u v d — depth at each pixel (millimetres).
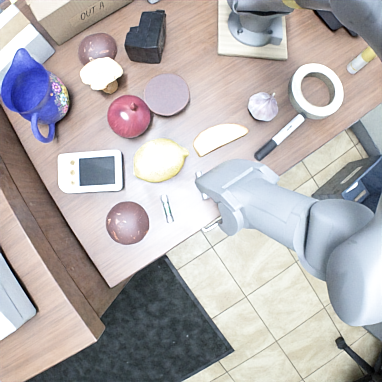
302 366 1315
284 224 295
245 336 1320
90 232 534
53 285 383
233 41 527
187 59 538
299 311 1320
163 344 1318
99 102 538
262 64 537
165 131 536
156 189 535
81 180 506
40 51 504
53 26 478
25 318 342
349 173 1168
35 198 475
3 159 441
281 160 534
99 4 494
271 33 510
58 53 541
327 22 520
